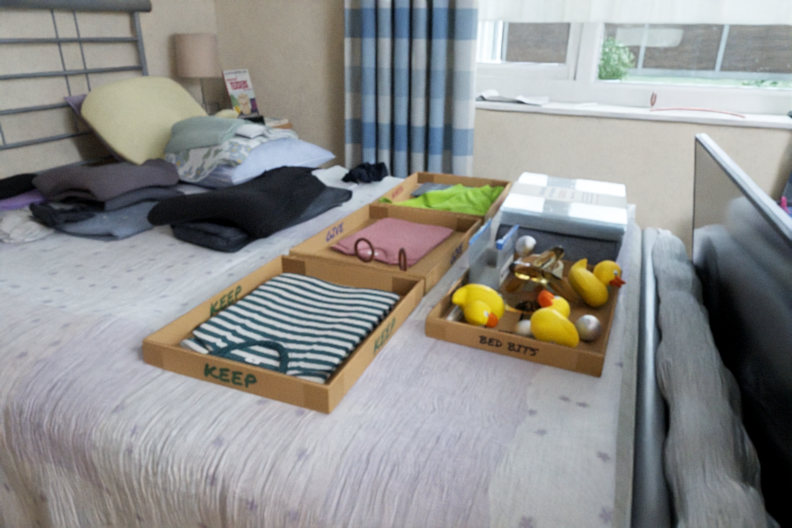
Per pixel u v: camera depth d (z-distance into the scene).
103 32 2.083
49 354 0.860
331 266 1.125
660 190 2.120
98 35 2.066
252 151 1.760
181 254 1.279
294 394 0.755
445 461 0.647
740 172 0.986
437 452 0.661
